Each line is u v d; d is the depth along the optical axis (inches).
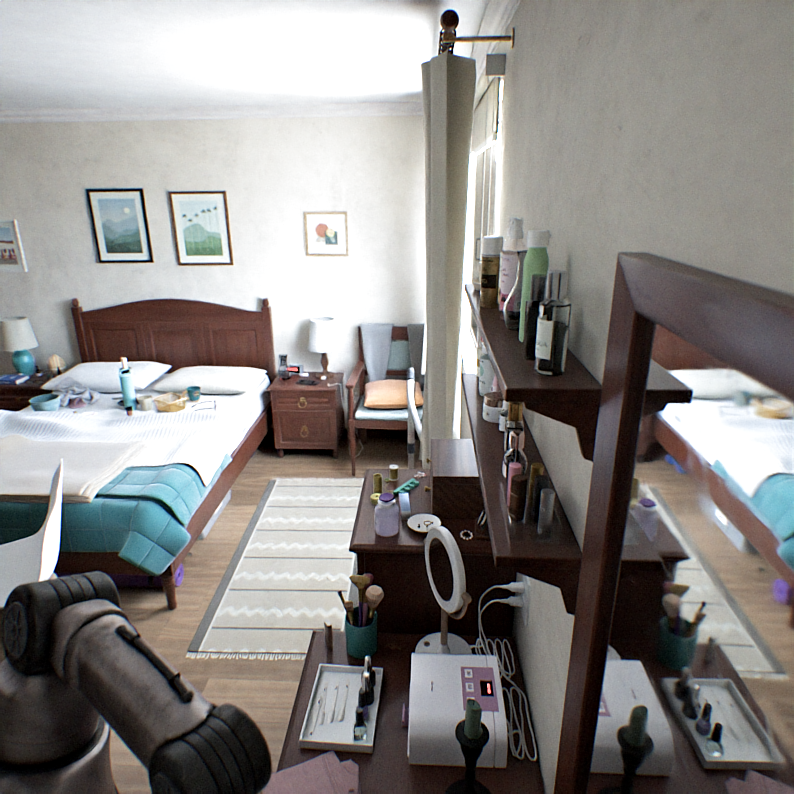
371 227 156.55
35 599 28.15
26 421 128.60
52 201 159.14
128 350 170.29
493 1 66.24
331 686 51.67
